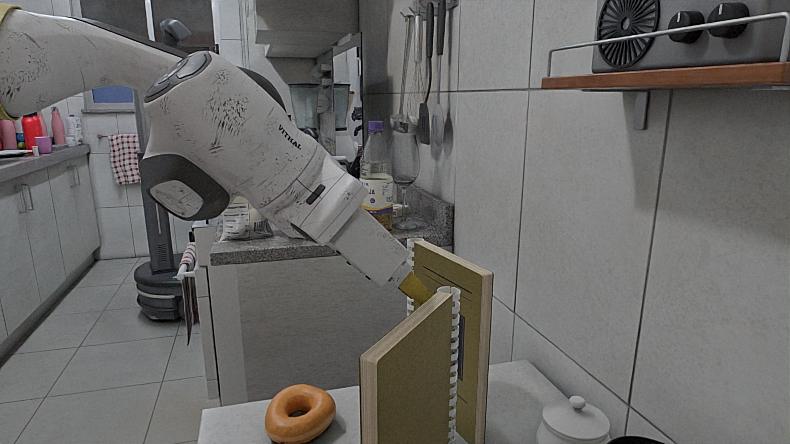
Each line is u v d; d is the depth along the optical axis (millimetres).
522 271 891
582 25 685
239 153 420
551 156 780
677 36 417
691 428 553
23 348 2442
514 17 856
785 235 440
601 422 592
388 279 513
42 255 2726
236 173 432
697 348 538
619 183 638
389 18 1590
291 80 3274
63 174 3112
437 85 1146
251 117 417
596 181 681
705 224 519
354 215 489
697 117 519
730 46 387
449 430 579
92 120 3544
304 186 447
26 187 2591
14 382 2148
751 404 481
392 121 1347
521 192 875
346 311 1165
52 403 2002
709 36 404
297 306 1129
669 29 412
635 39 480
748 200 471
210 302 1569
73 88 525
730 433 506
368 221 488
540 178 814
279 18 1932
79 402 2010
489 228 1006
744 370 486
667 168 562
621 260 644
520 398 762
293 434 639
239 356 1613
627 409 653
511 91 885
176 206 487
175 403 2008
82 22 513
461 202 1134
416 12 1240
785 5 363
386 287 1179
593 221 693
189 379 2180
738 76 350
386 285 1177
